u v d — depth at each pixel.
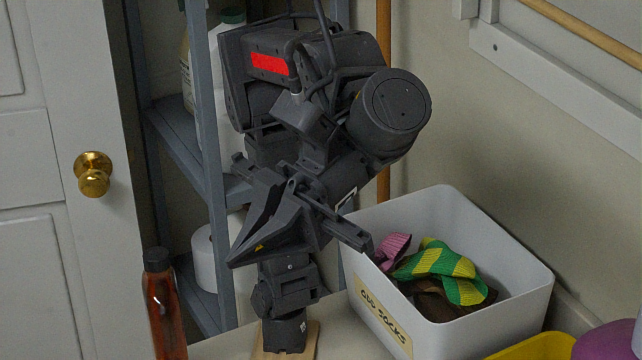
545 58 1.242
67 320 1.936
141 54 1.941
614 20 1.128
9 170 1.740
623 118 1.141
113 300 1.929
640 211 1.191
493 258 1.429
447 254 1.363
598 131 1.186
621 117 1.143
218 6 2.018
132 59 1.943
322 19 0.946
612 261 1.266
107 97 1.707
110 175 1.786
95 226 1.835
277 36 1.113
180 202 2.199
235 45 1.181
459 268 1.331
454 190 1.482
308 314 1.481
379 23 1.513
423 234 1.516
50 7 1.606
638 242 1.210
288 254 0.925
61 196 1.788
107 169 1.772
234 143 1.755
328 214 0.903
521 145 1.373
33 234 1.821
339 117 0.949
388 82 0.901
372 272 1.355
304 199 0.920
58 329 1.942
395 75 0.905
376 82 0.898
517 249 1.373
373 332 1.438
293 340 1.389
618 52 1.080
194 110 1.818
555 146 1.305
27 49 1.645
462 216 1.478
